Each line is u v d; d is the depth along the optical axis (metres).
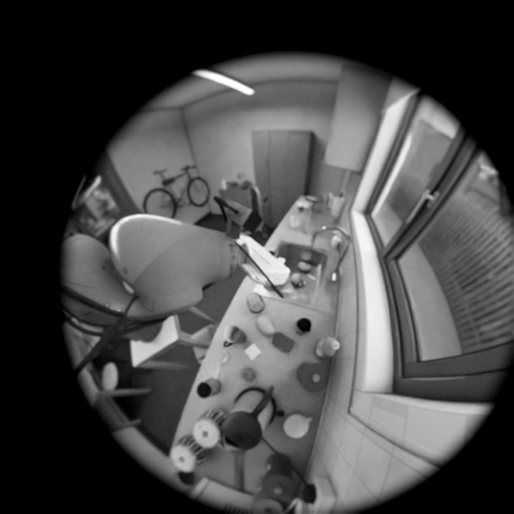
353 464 0.139
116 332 0.086
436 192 0.227
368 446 0.144
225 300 1.622
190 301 0.157
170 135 1.028
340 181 1.789
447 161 0.155
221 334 0.560
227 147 1.576
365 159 0.621
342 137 0.549
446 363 0.155
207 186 2.239
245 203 2.200
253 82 0.635
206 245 0.165
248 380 0.425
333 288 0.759
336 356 0.514
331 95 0.743
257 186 1.841
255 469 0.246
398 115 0.283
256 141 1.228
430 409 0.095
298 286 0.953
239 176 2.025
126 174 0.779
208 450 0.262
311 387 0.367
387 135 0.403
